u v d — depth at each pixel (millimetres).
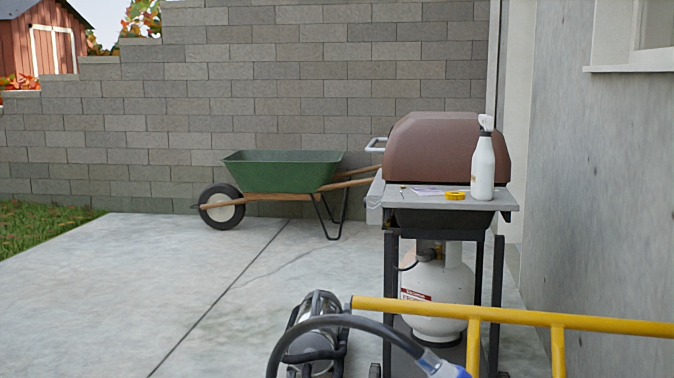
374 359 2497
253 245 4169
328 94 4693
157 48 4827
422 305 864
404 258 3607
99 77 4957
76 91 5014
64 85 5020
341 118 4715
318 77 4676
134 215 5073
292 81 4712
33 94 5074
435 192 1764
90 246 4160
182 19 4746
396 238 2563
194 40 4767
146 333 2757
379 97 4630
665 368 1321
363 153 4745
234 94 4809
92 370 2412
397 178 1927
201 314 2973
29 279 3491
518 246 4103
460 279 2245
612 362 1679
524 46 3903
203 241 4274
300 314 2406
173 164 5018
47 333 2759
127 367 2436
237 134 4876
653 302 1399
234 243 4220
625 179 1612
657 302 1375
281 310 3020
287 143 4826
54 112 5083
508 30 3903
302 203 4908
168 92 4893
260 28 4663
